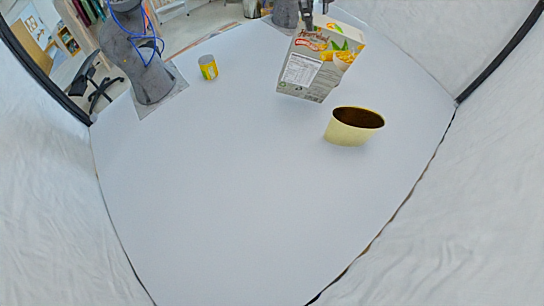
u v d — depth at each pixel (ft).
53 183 1.079
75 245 1.019
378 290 1.121
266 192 2.139
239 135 2.382
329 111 2.585
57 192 1.097
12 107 0.547
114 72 6.240
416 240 1.247
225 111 2.507
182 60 2.899
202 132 2.377
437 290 0.642
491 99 1.496
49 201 0.916
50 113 1.318
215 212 2.024
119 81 6.003
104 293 1.006
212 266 1.802
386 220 2.064
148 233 1.863
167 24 7.572
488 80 1.901
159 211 1.974
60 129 1.476
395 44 3.457
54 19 4.174
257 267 1.833
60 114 1.560
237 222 2.000
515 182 0.579
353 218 2.067
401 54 3.335
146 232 1.865
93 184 1.874
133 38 1.568
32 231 0.556
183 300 1.616
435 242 1.007
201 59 2.453
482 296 0.359
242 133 2.394
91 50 5.538
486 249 0.545
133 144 2.269
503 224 0.526
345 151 2.371
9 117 0.500
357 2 3.410
